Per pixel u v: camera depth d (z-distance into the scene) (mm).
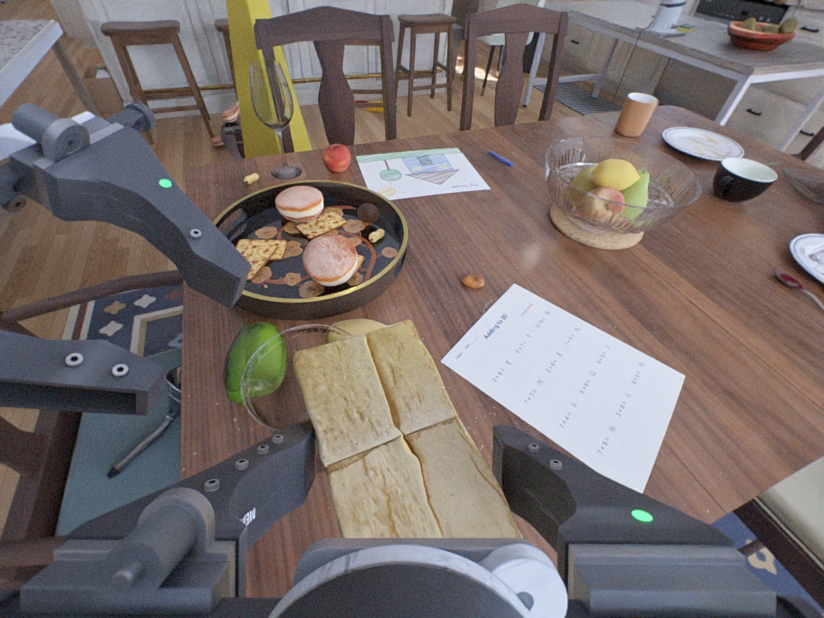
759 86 2641
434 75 3270
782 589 996
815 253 751
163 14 2494
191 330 558
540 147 1050
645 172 715
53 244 1816
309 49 2939
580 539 93
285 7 2704
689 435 480
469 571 64
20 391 119
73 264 1728
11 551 443
